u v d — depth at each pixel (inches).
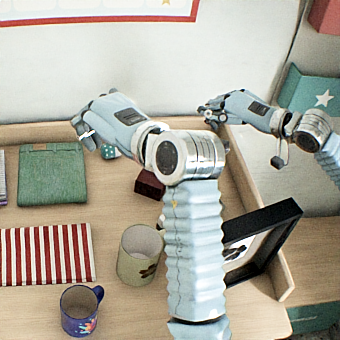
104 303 39.36
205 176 19.72
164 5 38.67
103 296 38.21
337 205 69.25
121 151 23.31
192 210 19.11
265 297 39.62
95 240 43.34
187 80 46.72
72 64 44.02
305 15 39.66
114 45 42.51
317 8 37.72
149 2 38.34
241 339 37.31
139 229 39.22
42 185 45.85
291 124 32.29
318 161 32.48
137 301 39.48
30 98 47.16
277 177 61.87
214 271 19.91
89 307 38.61
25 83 45.45
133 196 46.64
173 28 41.23
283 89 47.33
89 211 45.43
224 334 20.02
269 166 59.71
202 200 19.45
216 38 42.37
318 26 38.24
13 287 40.24
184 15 39.64
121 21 39.79
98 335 37.57
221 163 19.68
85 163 49.41
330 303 62.69
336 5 35.71
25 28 40.08
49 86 46.07
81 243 42.56
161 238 37.79
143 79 46.27
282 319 38.27
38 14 38.58
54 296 39.74
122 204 46.00
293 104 46.39
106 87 46.81
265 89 48.23
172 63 44.75
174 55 43.92
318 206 69.00
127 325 38.12
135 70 45.22
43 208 45.63
